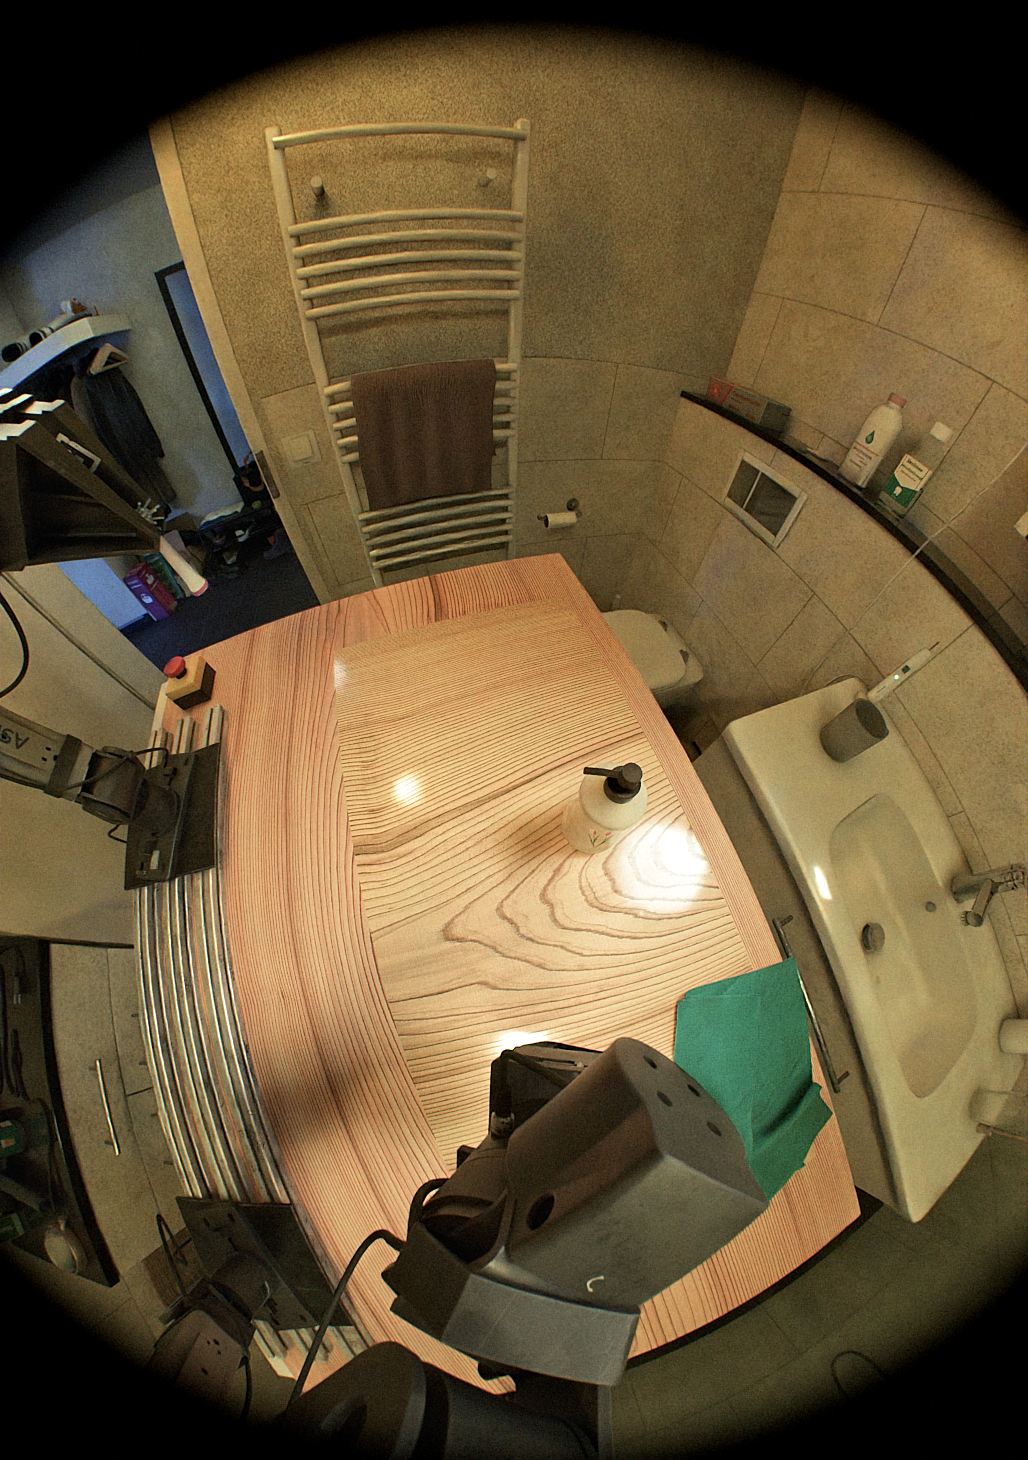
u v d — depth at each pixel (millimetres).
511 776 468
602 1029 334
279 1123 252
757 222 295
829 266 280
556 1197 57
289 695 515
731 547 877
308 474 702
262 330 377
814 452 574
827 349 428
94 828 644
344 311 383
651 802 460
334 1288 134
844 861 563
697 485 893
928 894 435
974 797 413
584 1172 60
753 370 632
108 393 723
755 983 352
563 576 665
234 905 368
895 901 502
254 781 447
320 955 355
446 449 716
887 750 536
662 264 428
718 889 408
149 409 1058
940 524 417
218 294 273
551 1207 61
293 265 272
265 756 466
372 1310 134
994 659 337
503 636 579
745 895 406
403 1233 203
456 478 798
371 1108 278
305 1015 320
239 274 260
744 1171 53
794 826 462
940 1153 188
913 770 519
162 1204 224
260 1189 188
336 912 380
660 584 1258
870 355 354
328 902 384
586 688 538
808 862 437
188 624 1782
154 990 280
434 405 611
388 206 248
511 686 533
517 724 504
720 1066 300
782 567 743
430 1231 61
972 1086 230
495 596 628
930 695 478
